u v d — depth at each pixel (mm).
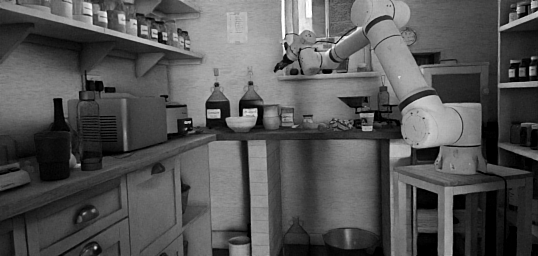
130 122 1598
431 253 2550
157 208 1650
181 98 2905
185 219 2088
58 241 1068
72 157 1269
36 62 1657
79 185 1109
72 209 1135
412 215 2227
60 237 1083
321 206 2791
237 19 2788
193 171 2325
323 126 2305
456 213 2164
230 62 2822
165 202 1723
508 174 1570
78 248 1144
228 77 2833
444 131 1517
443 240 1493
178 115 2118
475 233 1893
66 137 1115
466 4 2531
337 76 2669
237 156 2868
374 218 2735
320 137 2202
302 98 2754
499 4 1977
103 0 1754
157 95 2733
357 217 2754
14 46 1406
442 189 1485
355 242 2638
